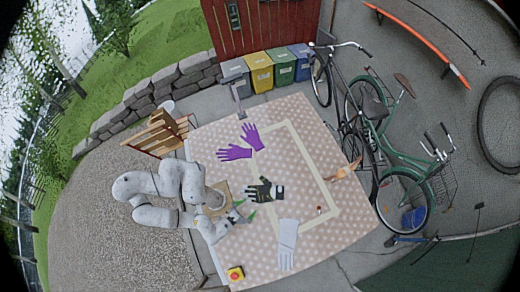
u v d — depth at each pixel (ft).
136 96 6.194
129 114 6.775
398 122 4.408
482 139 1.218
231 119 3.568
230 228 2.043
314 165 2.951
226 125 3.503
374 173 2.889
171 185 1.710
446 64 1.673
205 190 2.123
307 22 5.808
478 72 0.957
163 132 3.672
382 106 2.617
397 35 2.948
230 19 4.797
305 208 2.607
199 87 7.805
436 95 2.555
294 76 7.379
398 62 3.442
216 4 4.067
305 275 3.879
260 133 3.346
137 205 1.499
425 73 2.653
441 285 0.947
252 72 6.047
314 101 6.899
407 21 2.328
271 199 2.625
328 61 4.294
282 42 6.499
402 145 4.501
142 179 1.524
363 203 2.523
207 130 3.483
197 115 7.007
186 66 6.304
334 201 2.610
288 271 2.120
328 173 2.857
